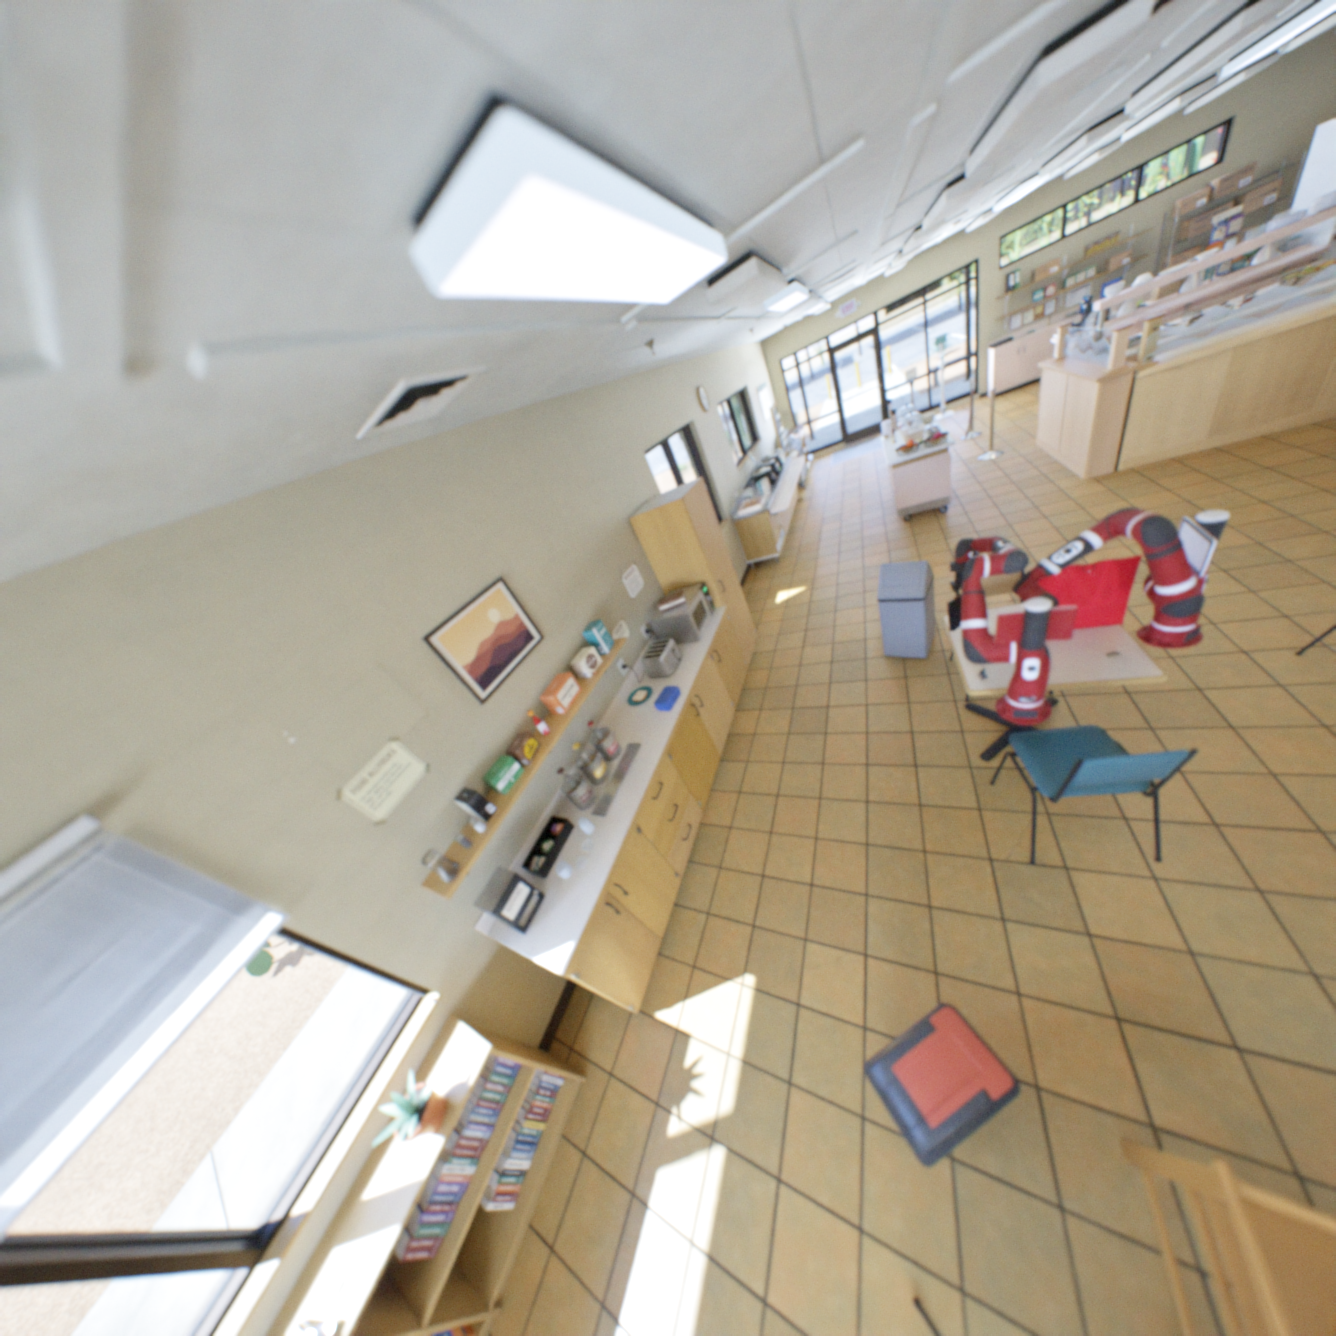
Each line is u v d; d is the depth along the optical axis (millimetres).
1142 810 1830
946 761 2476
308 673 1436
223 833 1206
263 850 1283
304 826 1384
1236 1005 1293
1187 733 1978
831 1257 1277
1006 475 4959
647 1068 1929
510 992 2028
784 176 1172
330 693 1491
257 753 1295
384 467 1723
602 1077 1978
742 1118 1644
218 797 1204
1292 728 1787
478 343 1155
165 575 1145
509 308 1096
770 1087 1684
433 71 425
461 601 2003
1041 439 5075
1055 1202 1172
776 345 8616
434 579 1889
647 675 3248
